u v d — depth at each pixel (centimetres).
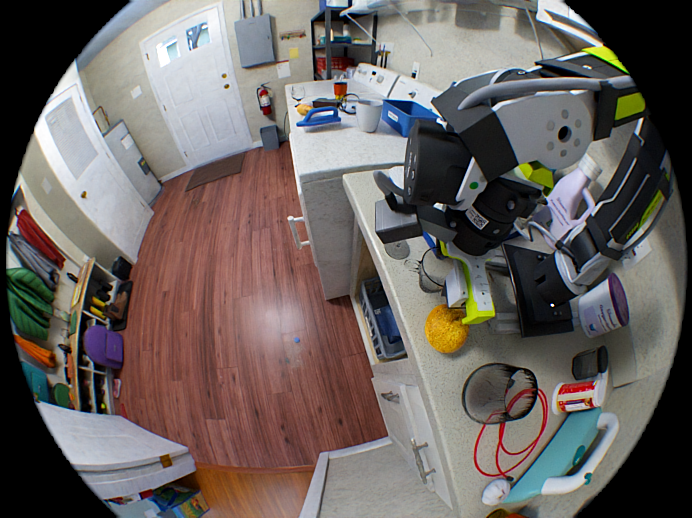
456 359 25.8
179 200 179.3
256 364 104.0
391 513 24.8
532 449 14.9
